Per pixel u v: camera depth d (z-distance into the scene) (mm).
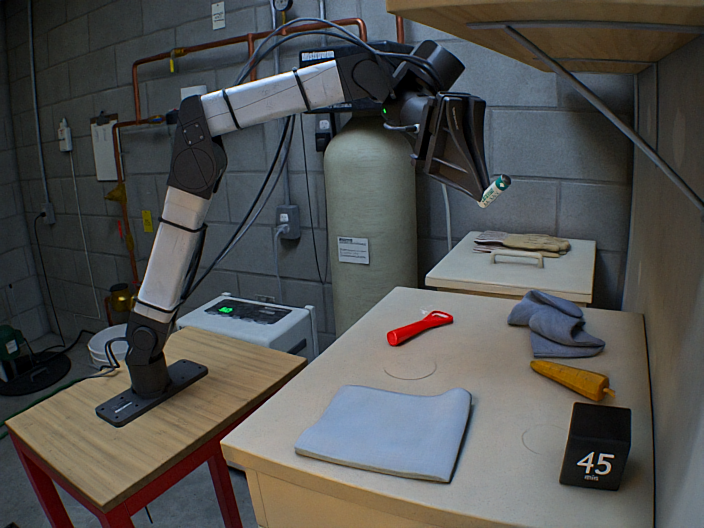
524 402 595
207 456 690
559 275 1146
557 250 1273
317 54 1268
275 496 569
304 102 649
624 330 746
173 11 1845
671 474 367
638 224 1064
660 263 653
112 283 2514
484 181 583
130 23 1967
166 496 1642
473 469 490
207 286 2177
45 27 2256
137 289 2290
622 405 560
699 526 254
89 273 2597
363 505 485
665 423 447
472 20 391
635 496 413
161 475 616
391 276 1411
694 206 427
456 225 1594
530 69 1349
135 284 2280
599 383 564
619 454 412
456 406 568
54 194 2569
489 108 1439
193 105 619
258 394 777
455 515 436
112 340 784
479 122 593
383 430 560
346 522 527
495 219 1531
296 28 1544
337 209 1390
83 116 2271
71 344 2856
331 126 1556
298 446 528
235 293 2111
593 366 656
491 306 880
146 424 699
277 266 1812
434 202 1605
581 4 293
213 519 1540
